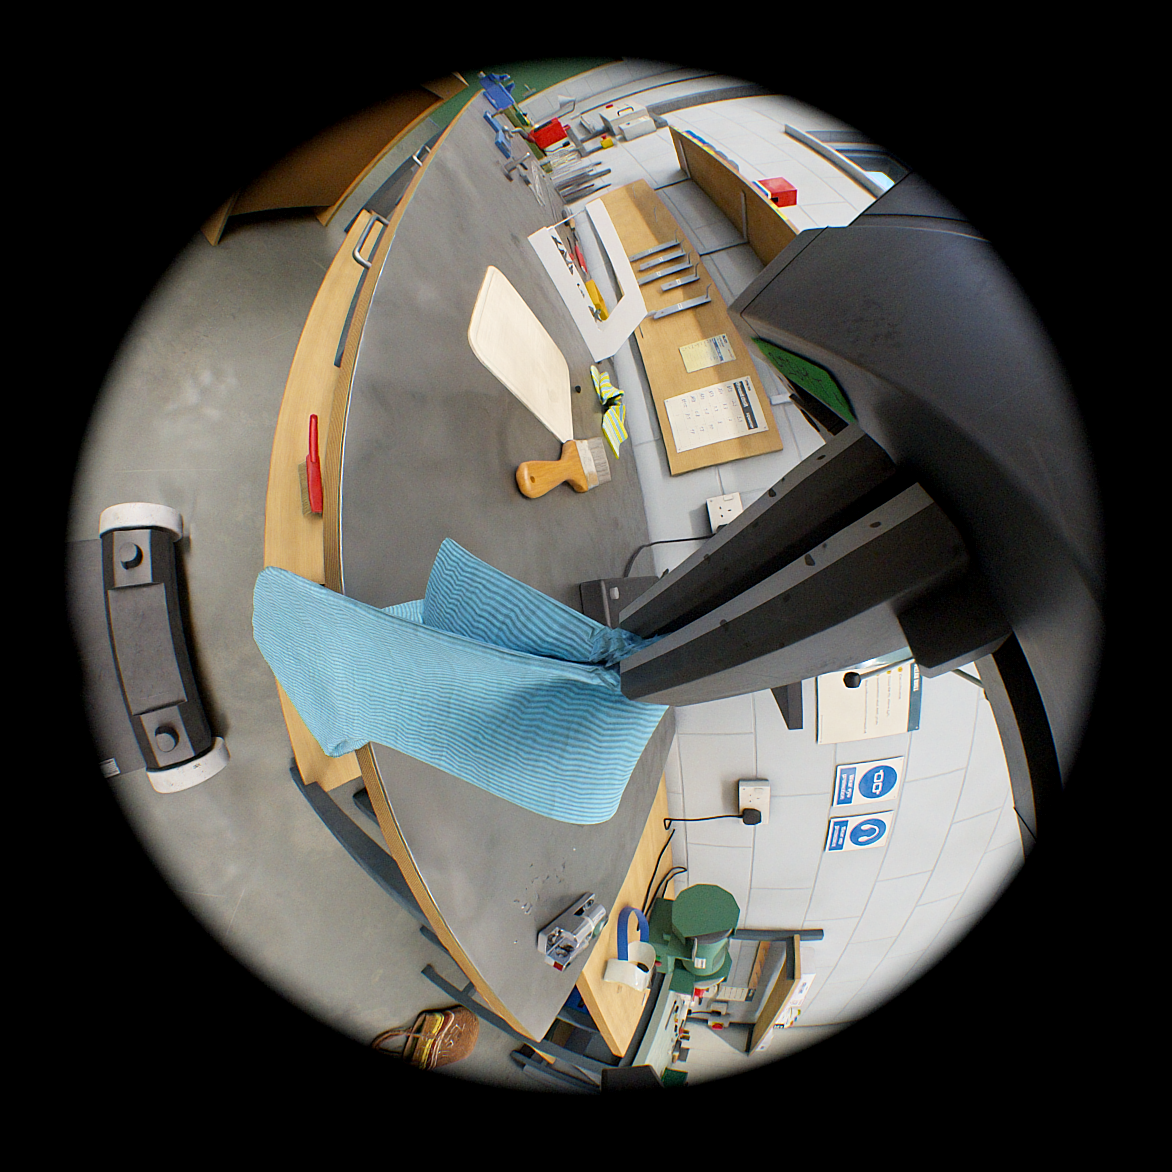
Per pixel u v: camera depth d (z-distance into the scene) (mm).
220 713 391
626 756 72
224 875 224
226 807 319
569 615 73
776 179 396
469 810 147
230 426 458
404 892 237
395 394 147
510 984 109
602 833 287
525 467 253
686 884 730
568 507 351
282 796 459
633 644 60
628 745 72
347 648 93
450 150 166
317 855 466
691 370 707
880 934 370
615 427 611
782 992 376
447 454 184
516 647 79
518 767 81
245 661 479
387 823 112
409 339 155
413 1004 373
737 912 404
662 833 678
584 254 871
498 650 65
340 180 364
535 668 65
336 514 117
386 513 139
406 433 154
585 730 74
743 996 545
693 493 742
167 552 270
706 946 372
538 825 197
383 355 137
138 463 238
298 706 110
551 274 434
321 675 102
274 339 526
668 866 700
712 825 708
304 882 394
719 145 539
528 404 291
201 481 402
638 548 655
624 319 516
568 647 71
